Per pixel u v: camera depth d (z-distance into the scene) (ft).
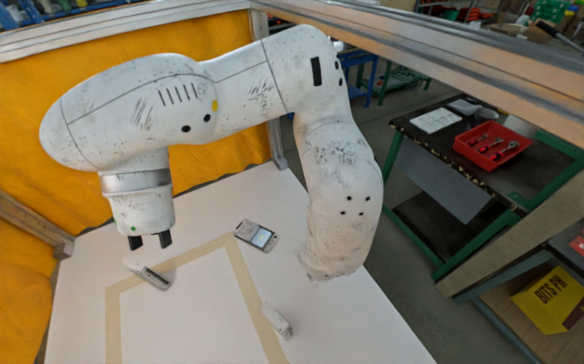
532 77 0.449
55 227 2.115
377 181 0.684
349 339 1.636
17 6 12.139
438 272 4.484
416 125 3.809
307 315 1.764
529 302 3.488
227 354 1.603
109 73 0.551
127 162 0.746
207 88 0.615
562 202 2.168
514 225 2.764
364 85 9.980
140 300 1.882
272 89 0.679
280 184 2.734
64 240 2.164
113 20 1.345
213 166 2.703
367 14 0.767
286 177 2.809
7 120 1.511
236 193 2.671
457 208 3.805
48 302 1.842
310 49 0.638
